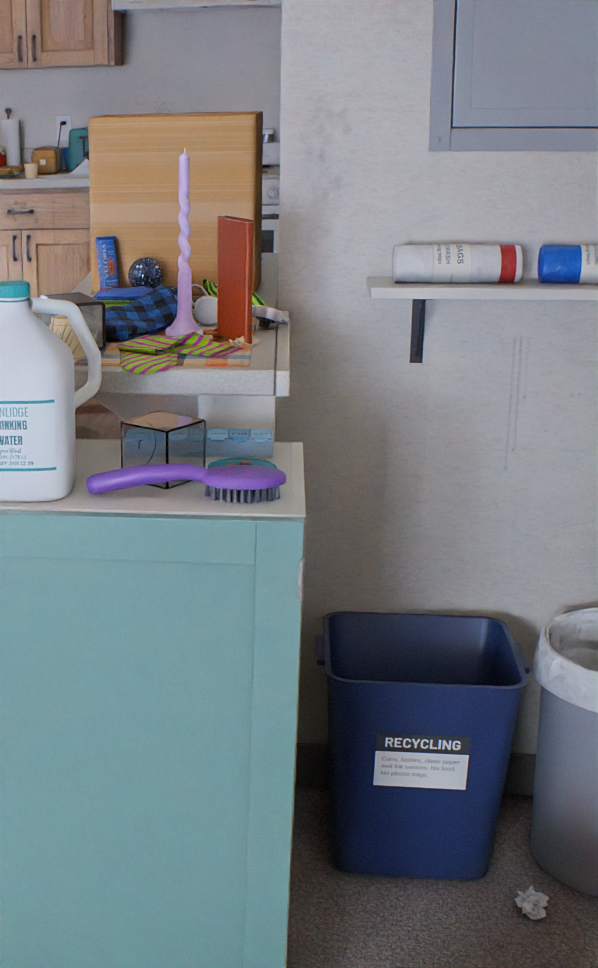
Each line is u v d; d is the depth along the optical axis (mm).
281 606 1601
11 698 1720
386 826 2247
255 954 1761
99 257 2500
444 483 2374
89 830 1758
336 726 2209
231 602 1619
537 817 2283
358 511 2422
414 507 2399
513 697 2121
